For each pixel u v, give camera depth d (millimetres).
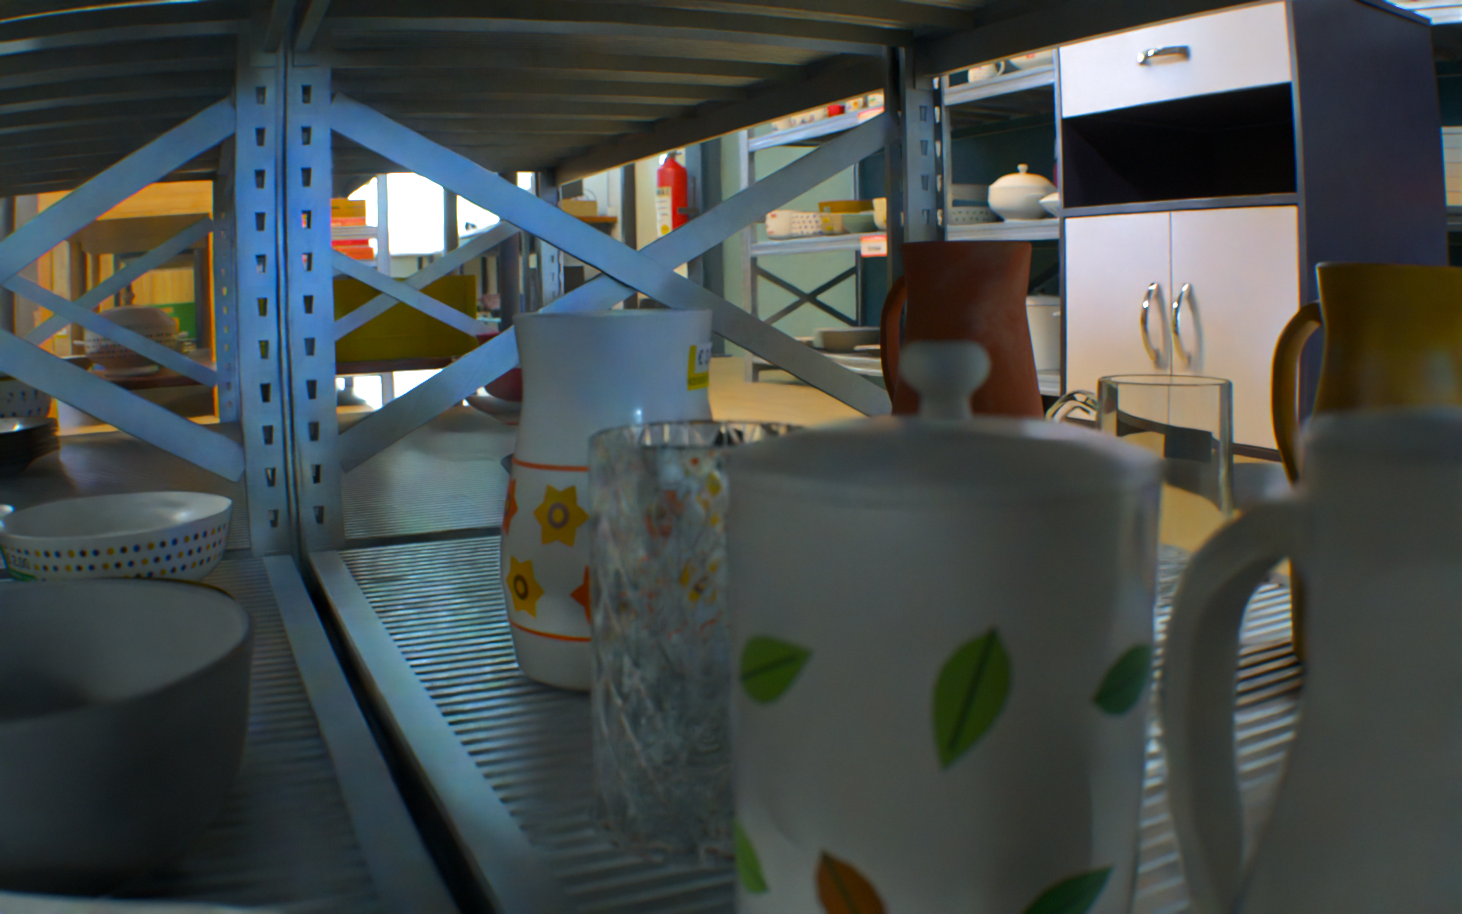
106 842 316
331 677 619
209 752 354
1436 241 1686
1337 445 146
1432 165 1670
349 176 4219
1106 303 1996
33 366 837
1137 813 304
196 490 1261
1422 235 1670
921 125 1130
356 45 1083
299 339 915
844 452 291
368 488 1256
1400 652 136
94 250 4864
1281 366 655
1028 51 981
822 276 5322
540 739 533
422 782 491
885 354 1014
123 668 457
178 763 338
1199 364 1796
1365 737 143
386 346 2343
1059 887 282
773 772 300
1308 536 161
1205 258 1761
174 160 874
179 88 1104
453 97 1428
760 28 1046
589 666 589
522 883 395
